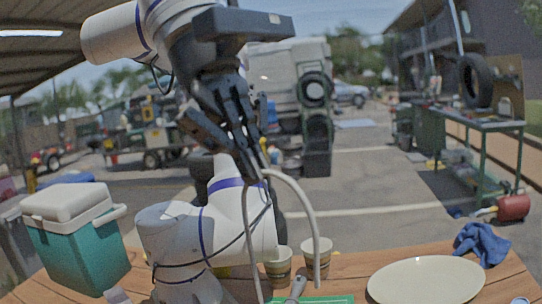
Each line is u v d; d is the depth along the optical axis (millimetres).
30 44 2884
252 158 305
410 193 2983
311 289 752
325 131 5127
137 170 6234
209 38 229
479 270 575
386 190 3211
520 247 1411
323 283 769
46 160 7277
